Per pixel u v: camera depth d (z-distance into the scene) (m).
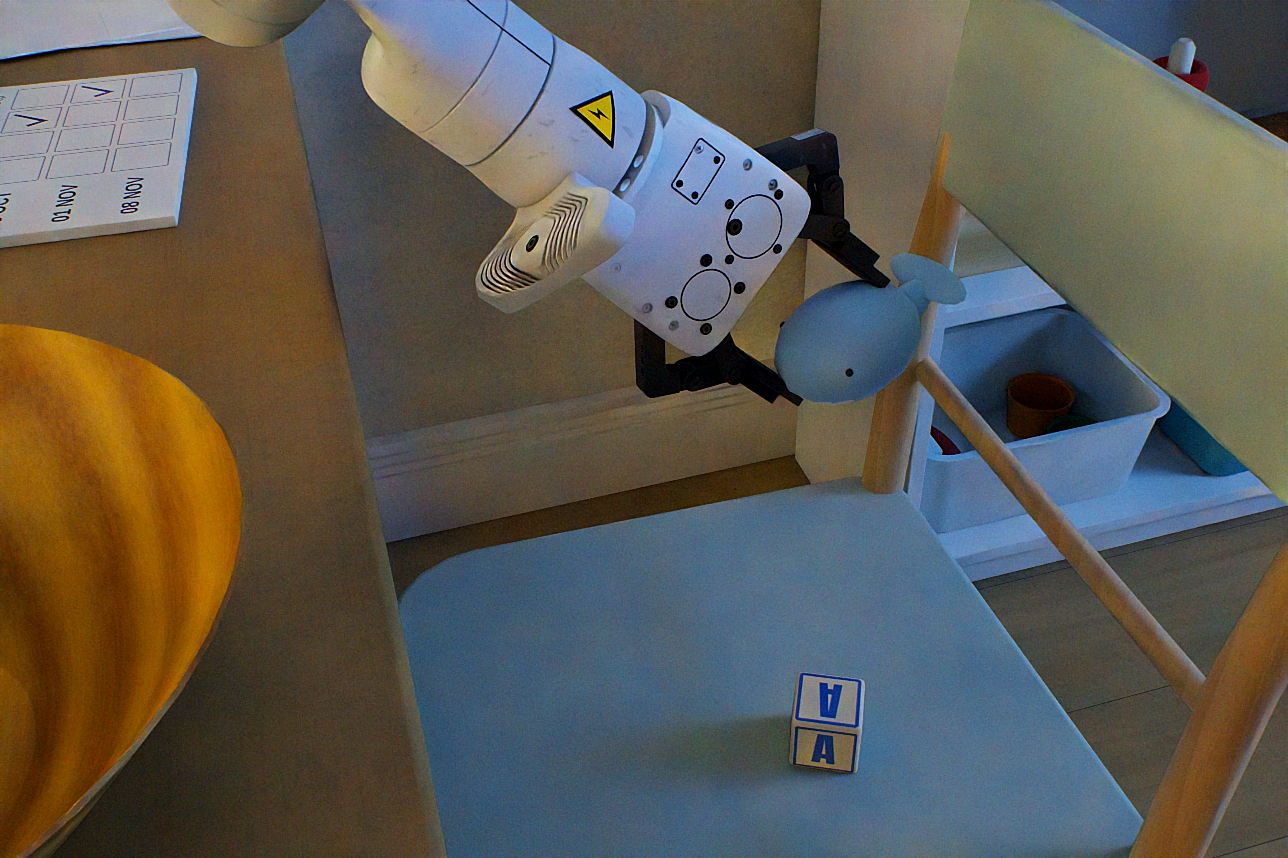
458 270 1.393
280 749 0.403
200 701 0.419
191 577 0.379
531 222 0.558
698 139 0.582
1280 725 1.309
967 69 0.746
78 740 0.384
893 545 0.883
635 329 0.641
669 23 1.294
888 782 0.729
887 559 0.872
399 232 1.345
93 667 0.405
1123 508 1.487
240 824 0.381
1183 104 0.581
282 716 0.413
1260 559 1.499
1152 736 1.302
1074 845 0.693
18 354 0.445
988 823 0.705
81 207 0.685
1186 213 0.585
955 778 0.729
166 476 0.411
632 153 0.557
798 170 1.443
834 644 0.813
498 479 1.561
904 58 1.147
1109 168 0.633
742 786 0.729
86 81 0.823
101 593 0.420
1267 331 0.546
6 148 0.746
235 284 0.630
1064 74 0.660
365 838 0.376
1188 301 0.590
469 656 0.814
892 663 0.799
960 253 1.237
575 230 0.522
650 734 0.761
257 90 0.822
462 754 0.754
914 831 0.703
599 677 0.797
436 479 1.533
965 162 0.758
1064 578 1.483
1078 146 0.655
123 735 0.364
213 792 0.391
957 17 1.043
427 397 1.480
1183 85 0.589
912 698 0.776
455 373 1.471
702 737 0.758
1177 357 0.600
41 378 0.442
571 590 0.858
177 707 0.418
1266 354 0.548
